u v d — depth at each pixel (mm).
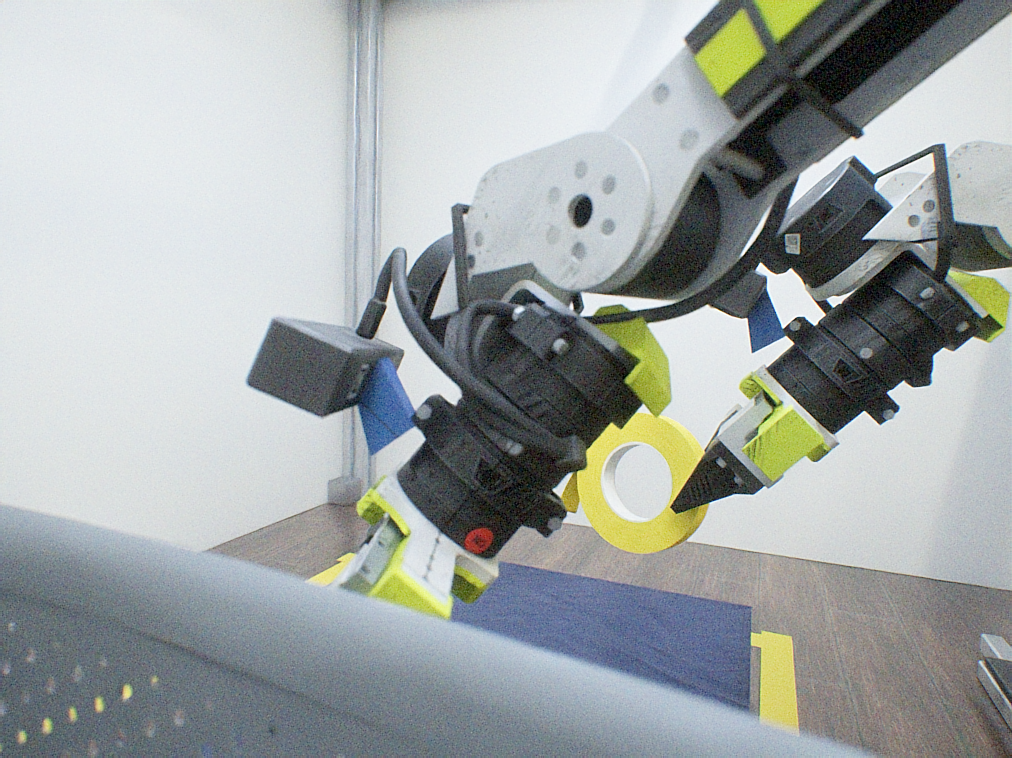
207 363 766
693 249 231
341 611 142
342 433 1029
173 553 169
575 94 893
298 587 150
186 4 706
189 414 747
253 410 842
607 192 216
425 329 238
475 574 253
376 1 979
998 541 750
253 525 856
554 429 251
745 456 363
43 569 182
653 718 108
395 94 996
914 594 728
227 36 761
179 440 736
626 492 907
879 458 789
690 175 199
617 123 217
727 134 191
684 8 834
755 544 849
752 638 608
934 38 198
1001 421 740
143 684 163
